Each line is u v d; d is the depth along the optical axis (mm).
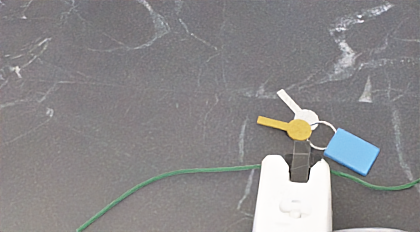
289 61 737
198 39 745
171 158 683
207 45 742
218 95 716
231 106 711
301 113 708
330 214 508
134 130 695
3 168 671
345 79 730
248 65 733
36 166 674
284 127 697
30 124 693
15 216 651
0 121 693
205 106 710
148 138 691
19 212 652
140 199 663
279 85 724
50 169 673
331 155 684
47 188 664
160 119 701
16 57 727
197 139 693
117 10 758
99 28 746
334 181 679
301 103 715
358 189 676
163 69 727
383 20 765
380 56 744
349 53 745
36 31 742
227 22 756
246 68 731
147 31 747
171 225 653
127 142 689
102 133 692
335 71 734
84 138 689
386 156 693
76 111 702
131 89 715
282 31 754
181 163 681
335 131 698
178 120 701
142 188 668
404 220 663
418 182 679
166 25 751
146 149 686
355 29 759
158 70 726
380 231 420
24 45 734
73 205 658
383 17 767
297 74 730
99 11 756
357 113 713
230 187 672
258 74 729
